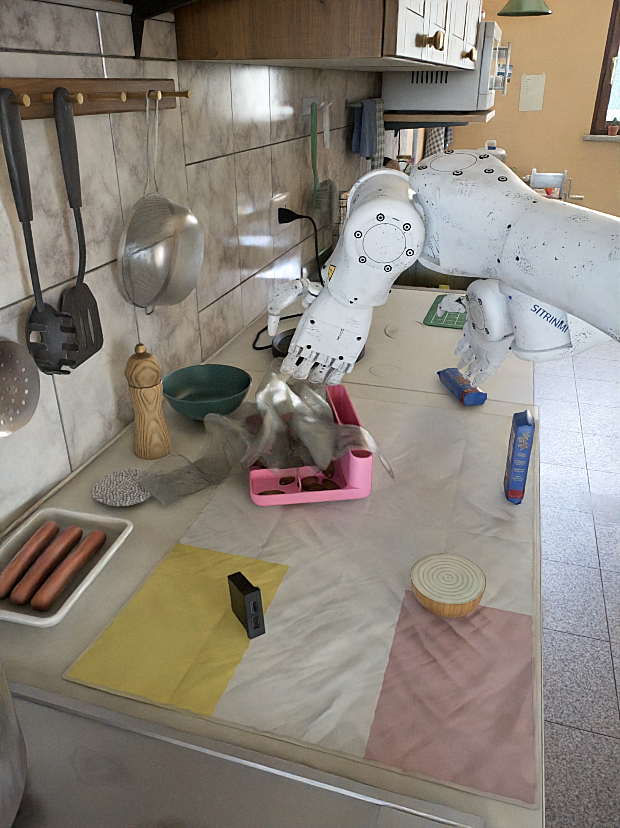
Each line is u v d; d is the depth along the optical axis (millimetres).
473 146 4517
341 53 914
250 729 528
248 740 520
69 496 828
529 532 758
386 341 1318
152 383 864
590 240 480
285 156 1486
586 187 4421
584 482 2486
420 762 502
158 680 571
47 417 806
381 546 736
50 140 746
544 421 2933
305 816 462
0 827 396
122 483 837
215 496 825
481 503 810
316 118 1567
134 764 498
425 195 599
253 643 609
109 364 919
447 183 582
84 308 824
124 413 974
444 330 1375
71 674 577
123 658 593
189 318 1136
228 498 821
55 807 469
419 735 523
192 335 1156
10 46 671
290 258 1615
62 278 798
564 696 1622
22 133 647
